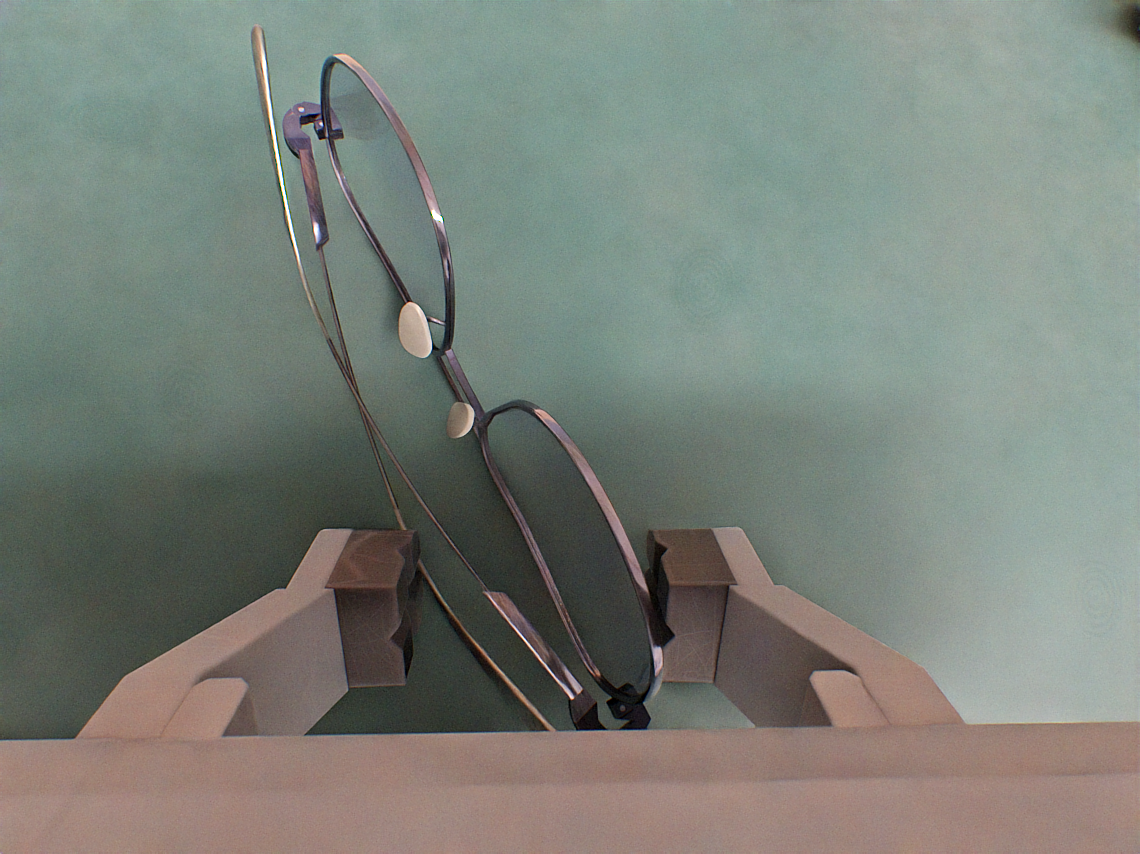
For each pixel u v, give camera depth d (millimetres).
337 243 141
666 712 120
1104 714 125
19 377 128
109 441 126
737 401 137
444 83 154
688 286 144
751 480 133
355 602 86
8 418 126
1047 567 132
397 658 90
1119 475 138
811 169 154
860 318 144
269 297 136
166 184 142
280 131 148
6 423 126
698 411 136
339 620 87
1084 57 169
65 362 130
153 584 120
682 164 152
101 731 61
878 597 128
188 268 137
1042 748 53
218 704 65
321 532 97
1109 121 164
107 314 133
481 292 140
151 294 135
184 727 62
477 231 144
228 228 140
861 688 68
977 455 137
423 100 152
